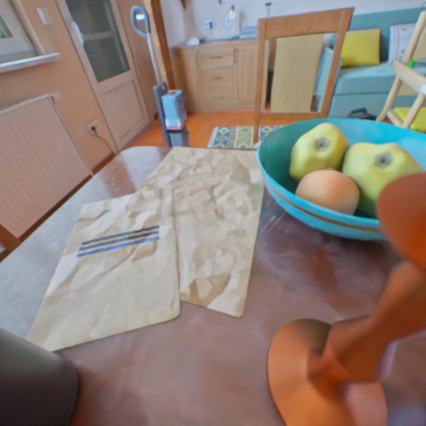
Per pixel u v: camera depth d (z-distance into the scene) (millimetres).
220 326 204
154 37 2203
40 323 221
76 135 1749
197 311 216
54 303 237
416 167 216
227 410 160
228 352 187
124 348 198
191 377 177
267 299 218
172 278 243
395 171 219
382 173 222
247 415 157
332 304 208
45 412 143
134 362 189
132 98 2492
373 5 2341
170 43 3008
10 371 124
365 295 212
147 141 2466
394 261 236
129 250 281
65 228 331
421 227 53
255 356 183
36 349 154
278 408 153
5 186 1186
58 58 1470
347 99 2157
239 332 198
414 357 172
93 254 282
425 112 963
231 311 211
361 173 231
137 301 228
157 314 216
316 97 2578
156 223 315
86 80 1805
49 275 267
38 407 138
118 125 2288
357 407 144
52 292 247
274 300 217
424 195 61
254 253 262
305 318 196
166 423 158
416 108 808
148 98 2774
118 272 257
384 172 222
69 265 273
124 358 192
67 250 293
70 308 231
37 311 233
